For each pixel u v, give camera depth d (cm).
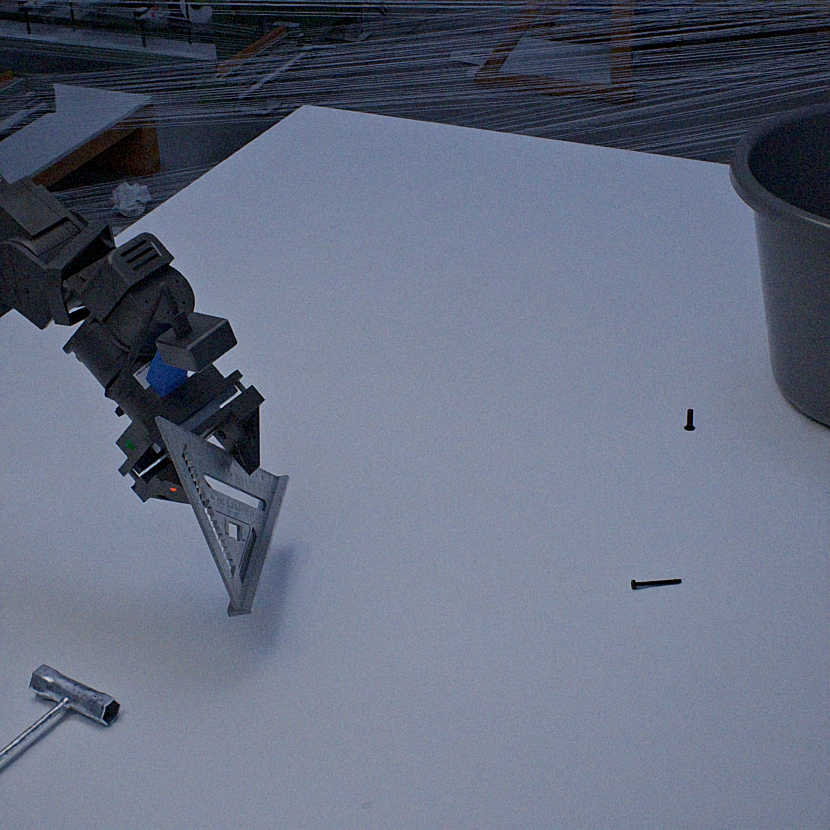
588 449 164.1
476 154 227.7
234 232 209.4
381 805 123.8
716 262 197.5
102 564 150.8
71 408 174.3
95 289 131.2
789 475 158.9
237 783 126.3
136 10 485.8
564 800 123.6
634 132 454.1
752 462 161.0
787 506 154.6
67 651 140.4
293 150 231.3
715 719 130.4
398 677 136.1
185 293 132.9
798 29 521.5
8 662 139.4
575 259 199.5
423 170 223.7
